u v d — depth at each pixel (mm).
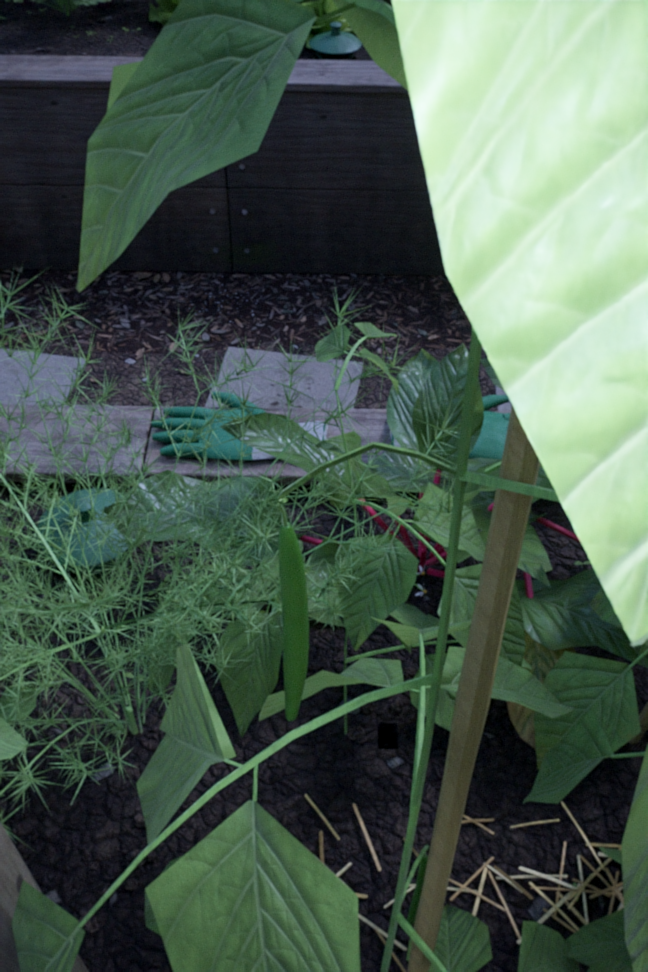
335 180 2199
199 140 256
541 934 733
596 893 852
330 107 2069
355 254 2349
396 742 986
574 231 71
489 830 893
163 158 261
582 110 69
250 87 250
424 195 2228
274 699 546
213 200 2240
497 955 821
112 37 2288
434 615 1075
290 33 249
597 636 914
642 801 259
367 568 700
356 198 2235
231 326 2234
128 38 2286
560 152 70
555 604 960
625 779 937
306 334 2216
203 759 368
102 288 2338
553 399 74
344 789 926
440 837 451
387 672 526
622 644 900
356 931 319
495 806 915
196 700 378
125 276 2376
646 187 70
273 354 2156
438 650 358
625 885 267
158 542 1146
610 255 71
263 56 251
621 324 72
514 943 830
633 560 78
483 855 881
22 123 2099
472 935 706
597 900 855
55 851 878
